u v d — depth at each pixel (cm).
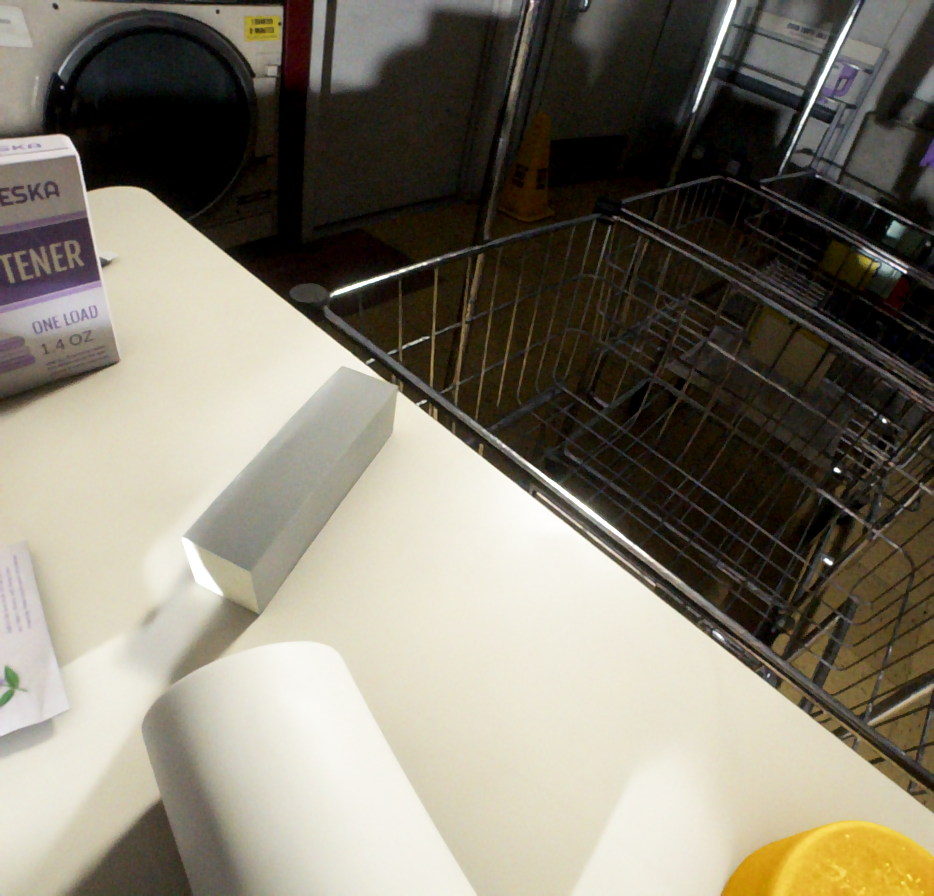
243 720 10.6
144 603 16.9
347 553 19.9
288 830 9.3
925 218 240.3
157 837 12.4
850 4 262.1
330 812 9.7
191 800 9.8
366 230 225.8
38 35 109.4
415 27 190.8
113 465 20.3
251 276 31.0
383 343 173.8
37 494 18.6
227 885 8.9
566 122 277.7
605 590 20.7
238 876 8.9
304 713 11.1
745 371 108.8
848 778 16.8
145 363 24.6
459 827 14.3
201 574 17.3
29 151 17.2
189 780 10.0
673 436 168.4
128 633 16.1
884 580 142.9
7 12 104.0
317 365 26.6
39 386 22.2
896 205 246.6
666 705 17.9
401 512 21.6
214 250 32.4
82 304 21.4
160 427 22.1
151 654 15.8
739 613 127.5
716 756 16.8
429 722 16.3
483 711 16.8
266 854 9.0
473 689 17.3
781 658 36.7
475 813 14.6
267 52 150.5
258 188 179.4
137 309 27.2
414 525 21.3
